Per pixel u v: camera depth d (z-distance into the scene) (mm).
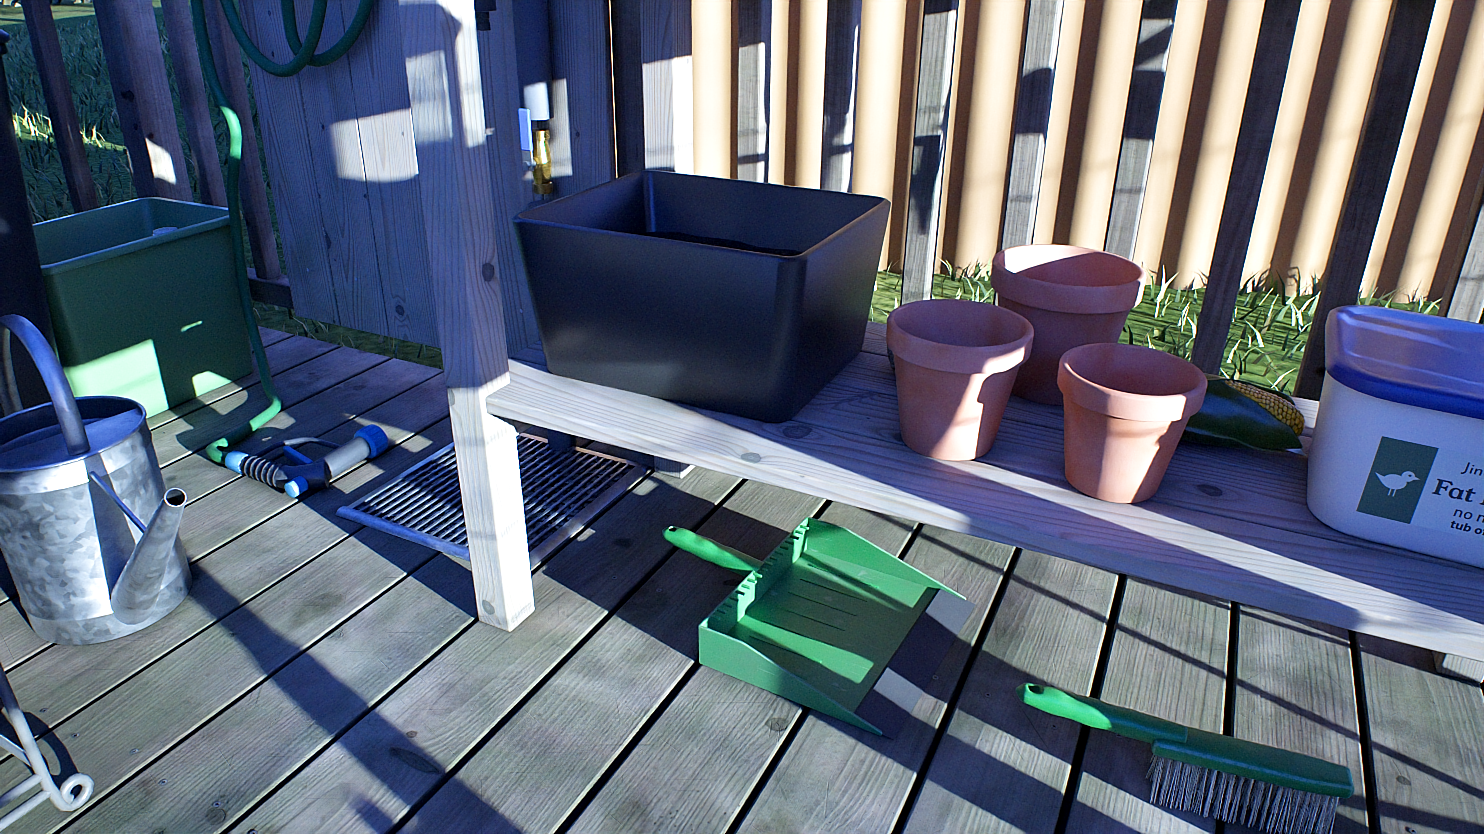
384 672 972
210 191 1675
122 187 2978
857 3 1070
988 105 2146
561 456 1387
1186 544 696
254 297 1721
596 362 924
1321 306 965
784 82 2202
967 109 2163
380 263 1478
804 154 2240
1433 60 2005
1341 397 679
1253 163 943
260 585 1102
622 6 1162
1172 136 2143
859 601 1083
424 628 1037
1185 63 2073
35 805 763
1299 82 2056
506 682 963
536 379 951
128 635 1015
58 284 1306
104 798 819
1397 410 648
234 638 1014
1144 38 943
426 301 1465
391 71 1321
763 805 827
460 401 924
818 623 1047
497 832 796
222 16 1507
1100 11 2037
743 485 1322
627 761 871
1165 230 2240
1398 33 845
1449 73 1998
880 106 2188
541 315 927
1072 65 2110
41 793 768
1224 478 784
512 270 1364
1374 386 646
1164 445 717
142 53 1632
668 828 803
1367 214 914
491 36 1226
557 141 1244
